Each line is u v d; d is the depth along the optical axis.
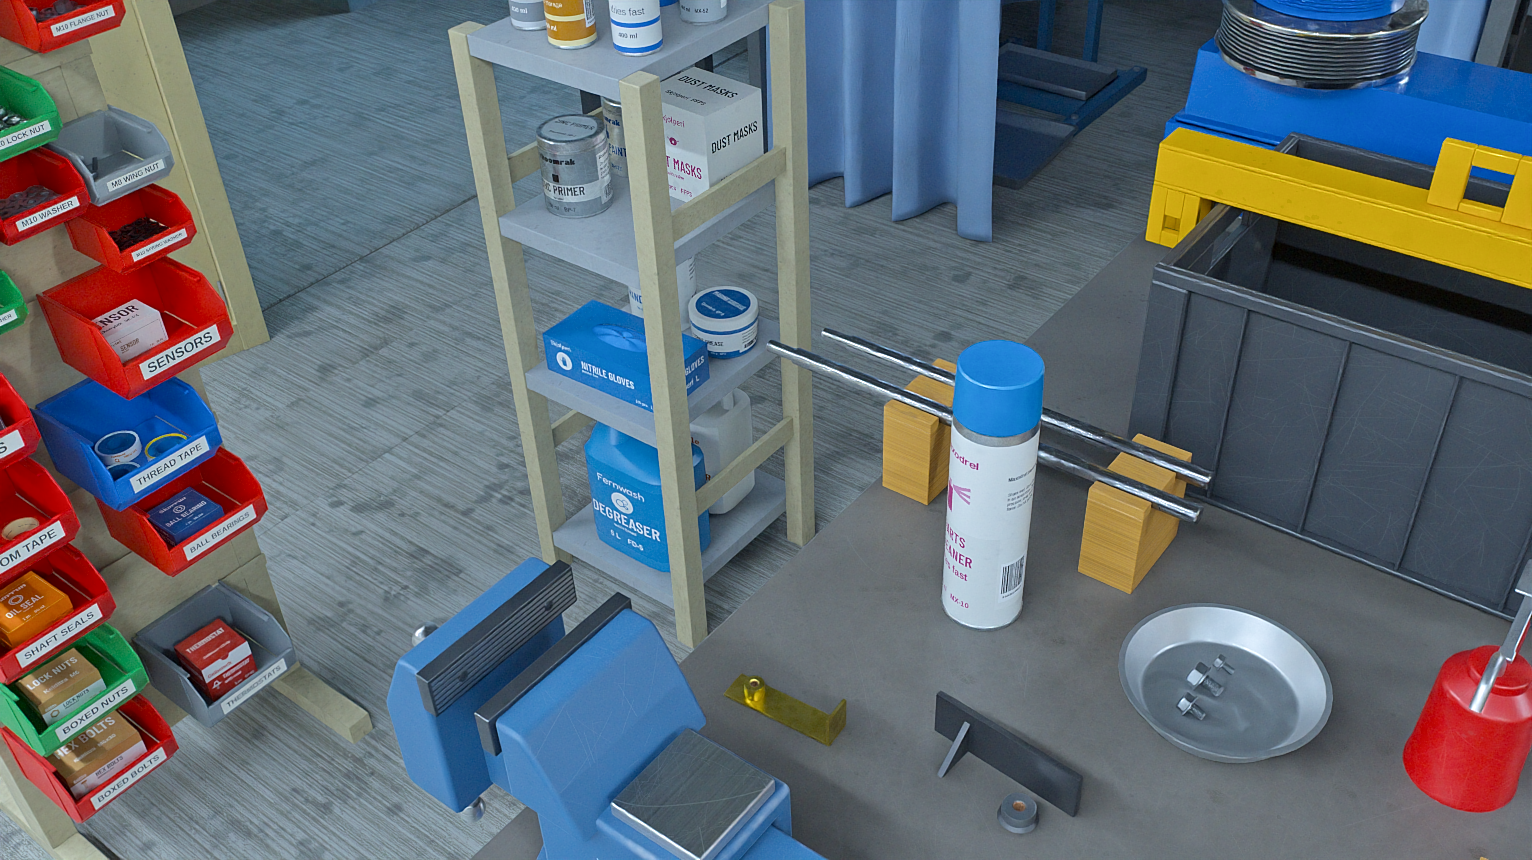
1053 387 1.374
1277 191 1.169
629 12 1.776
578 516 2.473
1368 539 1.143
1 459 1.562
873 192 3.548
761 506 2.477
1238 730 1.007
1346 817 0.964
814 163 3.589
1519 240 1.068
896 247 3.378
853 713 1.053
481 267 3.370
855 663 1.093
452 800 0.922
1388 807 0.969
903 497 1.250
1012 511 1.042
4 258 1.657
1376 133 1.390
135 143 1.685
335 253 3.448
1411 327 1.326
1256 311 1.090
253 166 3.846
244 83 4.304
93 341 1.648
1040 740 1.026
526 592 0.895
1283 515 1.183
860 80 3.340
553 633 0.944
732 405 2.360
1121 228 3.414
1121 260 1.561
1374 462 1.104
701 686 1.079
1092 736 1.027
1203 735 1.004
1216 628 1.074
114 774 1.912
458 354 3.074
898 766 1.012
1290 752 1.010
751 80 3.584
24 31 1.490
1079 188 3.583
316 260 3.424
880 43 3.327
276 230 3.552
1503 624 1.102
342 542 2.590
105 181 1.590
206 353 1.747
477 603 0.894
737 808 0.821
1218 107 1.476
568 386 2.201
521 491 2.691
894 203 3.432
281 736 2.224
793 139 2.052
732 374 2.212
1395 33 1.350
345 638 2.393
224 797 2.132
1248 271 1.320
